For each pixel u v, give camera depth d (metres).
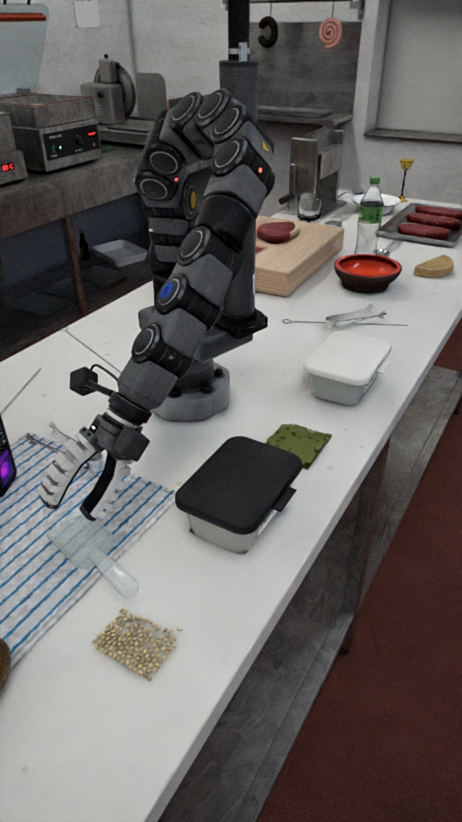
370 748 1.438
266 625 0.702
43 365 1.227
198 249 0.572
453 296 1.513
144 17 3.661
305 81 3.357
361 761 1.413
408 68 3.242
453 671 1.606
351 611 1.534
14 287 3.423
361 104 3.268
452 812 1.321
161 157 0.748
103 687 0.634
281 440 0.986
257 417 1.060
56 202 2.742
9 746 0.583
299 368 1.208
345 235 1.945
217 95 0.665
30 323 3.014
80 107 2.796
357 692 1.558
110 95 3.329
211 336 0.925
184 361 0.585
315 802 1.340
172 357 0.573
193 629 0.693
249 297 0.927
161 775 0.559
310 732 1.472
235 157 0.596
